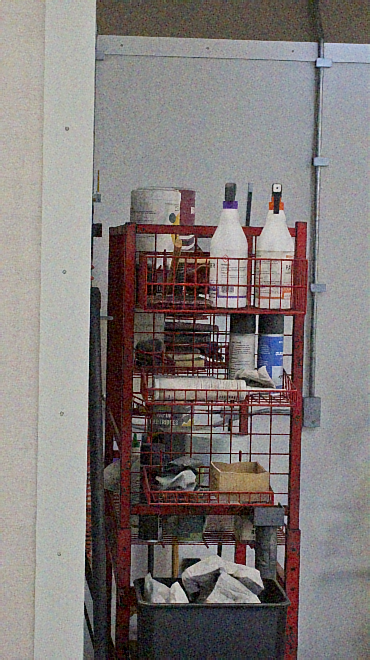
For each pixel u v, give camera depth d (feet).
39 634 10.906
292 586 12.678
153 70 17.851
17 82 10.694
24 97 10.704
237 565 11.794
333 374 18.240
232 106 17.955
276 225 11.898
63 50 10.690
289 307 11.961
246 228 12.496
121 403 12.535
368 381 18.283
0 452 10.829
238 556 16.014
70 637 10.927
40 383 10.807
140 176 17.907
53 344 10.799
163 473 12.793
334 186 18.115
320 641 18.410
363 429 18.310
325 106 18.052
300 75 18.005
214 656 11.486
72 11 10.681
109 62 17.801
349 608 18.418
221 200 18.006
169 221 13.446
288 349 18.176
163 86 17.871
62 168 10.736
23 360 10.807
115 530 13.326
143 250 13.430
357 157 18.119
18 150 10.721
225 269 11.849
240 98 17.958
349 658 18.453
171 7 18.265
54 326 10.793
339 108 18.068
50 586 10.894
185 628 11.443
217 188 17.994
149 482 12.555
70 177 10.744
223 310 11.810
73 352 10.815
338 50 17.989
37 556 10.874
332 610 18.401
